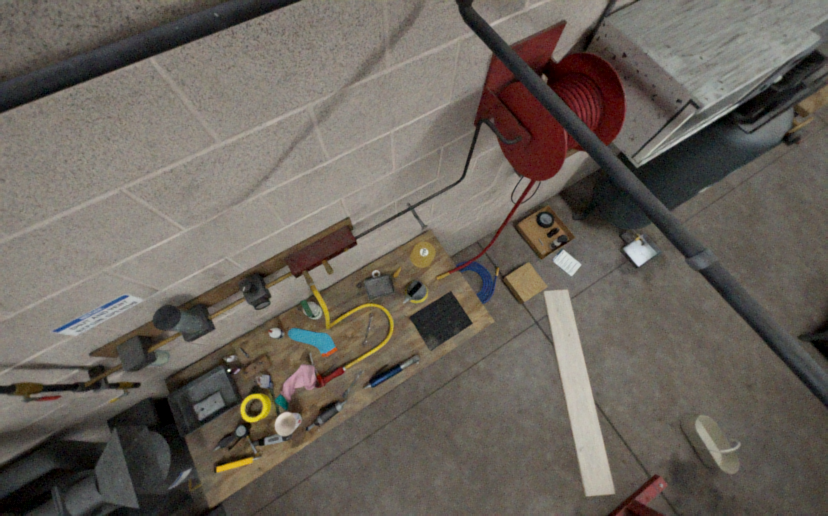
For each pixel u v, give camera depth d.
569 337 2.521
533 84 0.578
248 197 0.866
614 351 2.504
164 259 0.889
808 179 3.053
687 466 2.257
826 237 2.857
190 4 0.475
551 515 2.149
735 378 2.455
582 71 0.970
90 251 0.737
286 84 0.659
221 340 1.568
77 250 0.716
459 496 2.175
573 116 0.550
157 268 0.903
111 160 0.596
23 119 0.480
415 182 1.305
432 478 2.206
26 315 0.790
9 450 1.324
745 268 2.748
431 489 2.185
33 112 0.480
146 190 0.686
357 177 1.061
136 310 1.010
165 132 0.607
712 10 1.047
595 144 0.534
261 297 1.158
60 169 0.563
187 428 1.493
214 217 0.862
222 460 1.458
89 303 0.873
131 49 0.415
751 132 1.529
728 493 2.209
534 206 2.884
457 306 1.704
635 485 2.214
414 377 2.416
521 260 2.736
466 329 1.669
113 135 0.564
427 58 0.803
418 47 0.761
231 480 1.434
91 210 0.656
